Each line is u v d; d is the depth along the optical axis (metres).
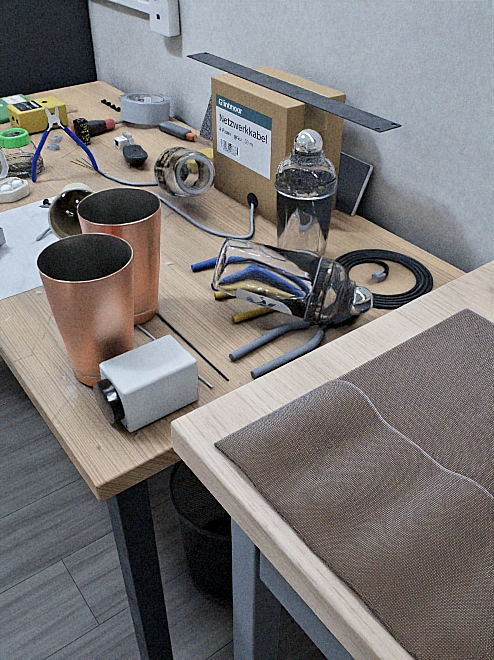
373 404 0.543
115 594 1.356
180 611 1.327
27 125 1.366
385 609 0.392
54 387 0.736
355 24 0.966
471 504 0.444
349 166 1.073
